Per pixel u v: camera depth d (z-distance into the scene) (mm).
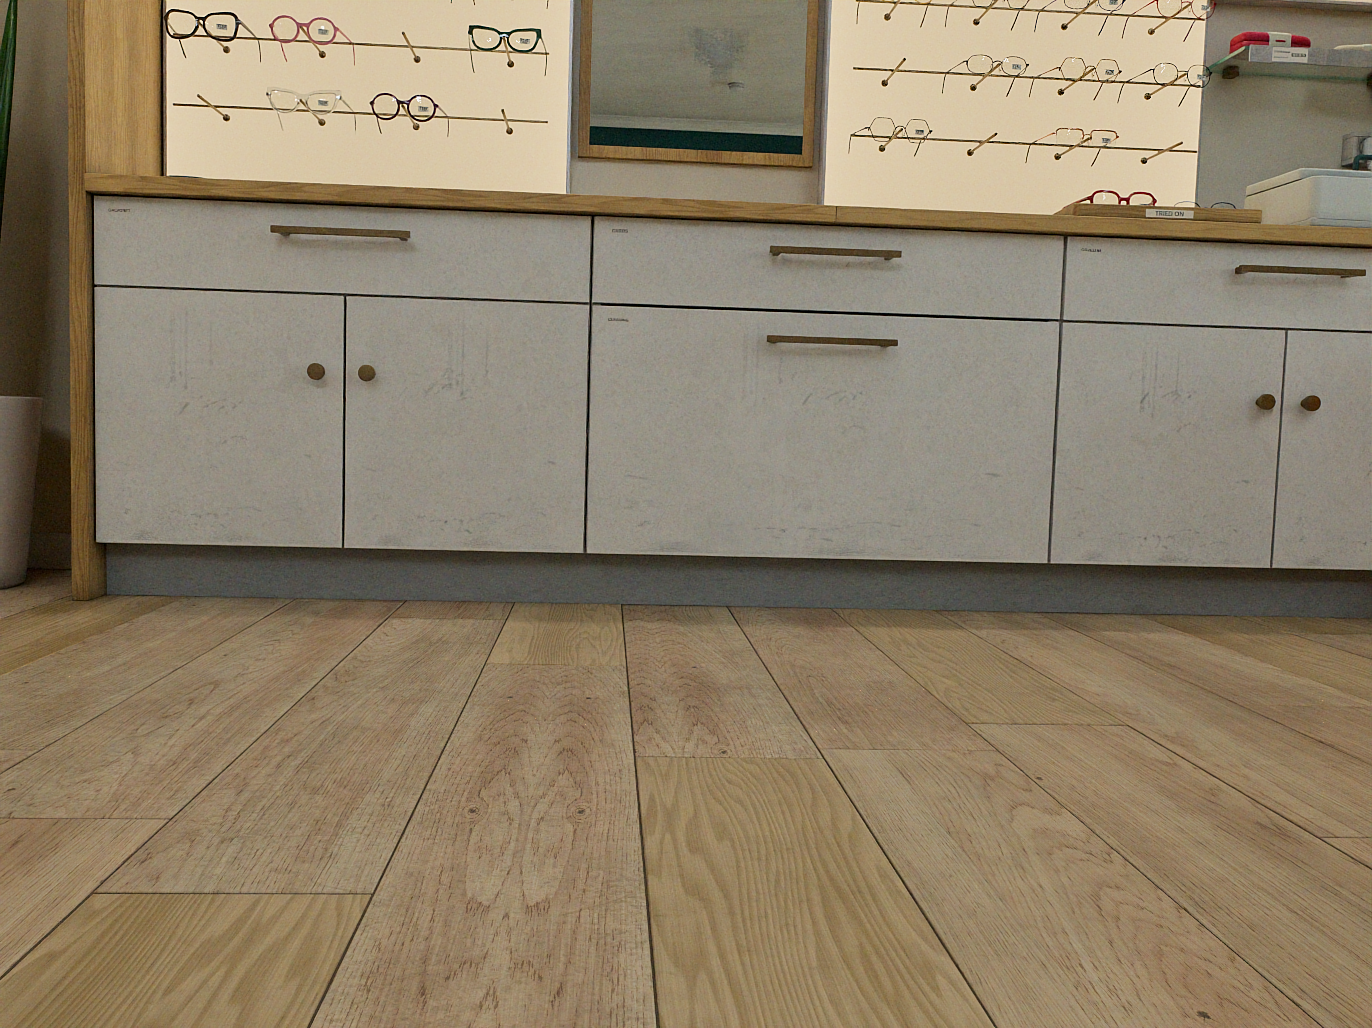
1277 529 2309
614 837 1018
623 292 2188
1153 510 2289
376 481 2183
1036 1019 726
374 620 2030
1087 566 2344
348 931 821
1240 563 2309
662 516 2224
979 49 2531
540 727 1370
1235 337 2274
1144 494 2285
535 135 2481
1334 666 1878
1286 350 2285
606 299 2187
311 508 2178
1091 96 2555
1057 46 2542
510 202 2133
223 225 2130
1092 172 2567
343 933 818
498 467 2196
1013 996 754
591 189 2547
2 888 875
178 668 1622
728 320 2205
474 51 2459
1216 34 2615
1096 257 2244
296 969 763
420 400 2177
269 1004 717
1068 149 2491
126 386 2140
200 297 2137
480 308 2173
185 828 1009
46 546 2526
